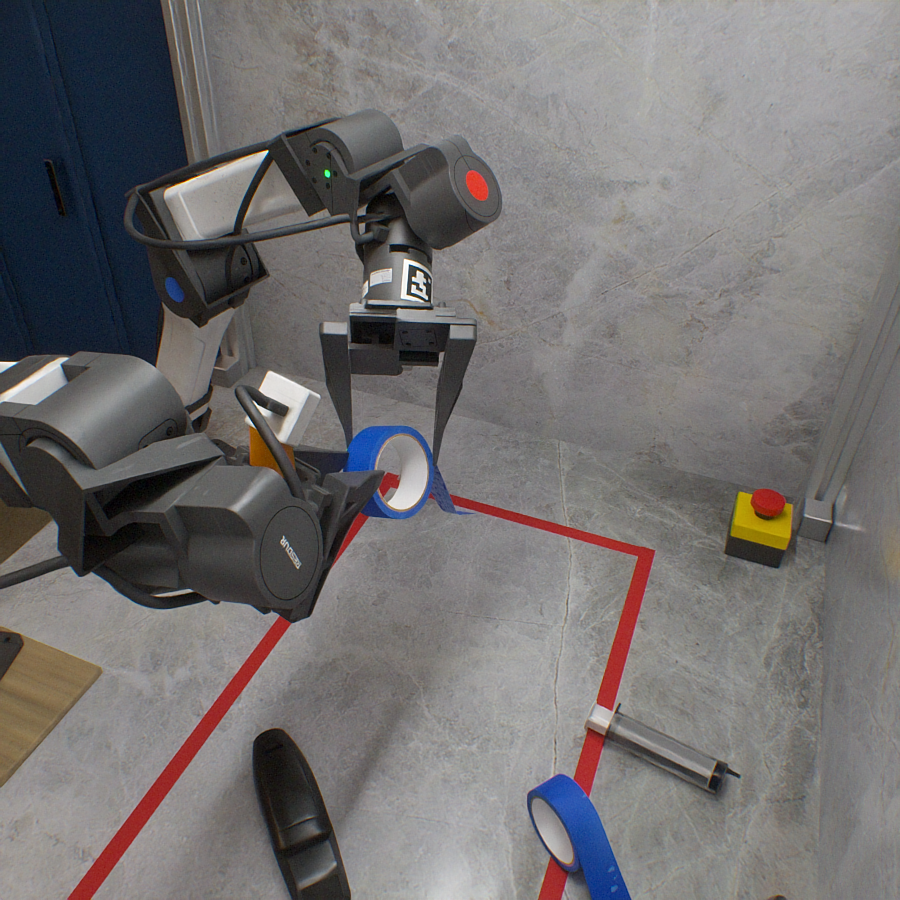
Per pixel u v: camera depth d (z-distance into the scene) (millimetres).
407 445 655
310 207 648
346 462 613
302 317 1262
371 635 906
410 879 693
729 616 936
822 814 734
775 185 892
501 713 827
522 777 771
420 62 966
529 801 715
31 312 1818
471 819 737
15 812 733
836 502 1032
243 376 1333
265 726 810
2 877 687
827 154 855
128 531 423
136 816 733
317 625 916
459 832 727
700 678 866
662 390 1092
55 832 719
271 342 1318
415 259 625
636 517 1071
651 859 710
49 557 994
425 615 930
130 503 409
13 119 1517
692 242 963
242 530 386
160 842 714
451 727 813
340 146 603
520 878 695
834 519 1018
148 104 1386
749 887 691
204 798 748
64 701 817
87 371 415
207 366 909
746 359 1021
